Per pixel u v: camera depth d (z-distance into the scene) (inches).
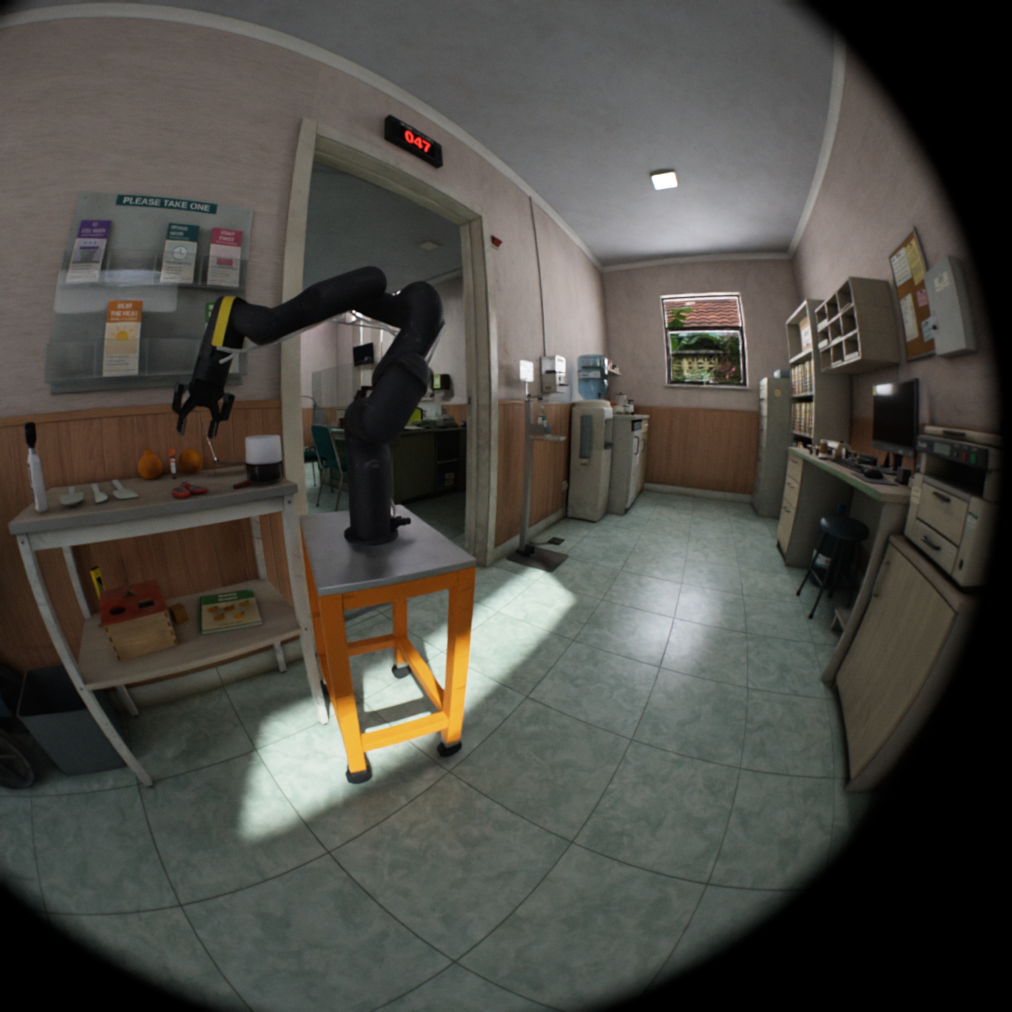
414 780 24.47
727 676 27.24
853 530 22.68
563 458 104.58
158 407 31.22
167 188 27.34
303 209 39.92
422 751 28.63
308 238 132.00
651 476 131.26
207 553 35.89
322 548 27.07
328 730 31.38
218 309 22.74
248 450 27.68
